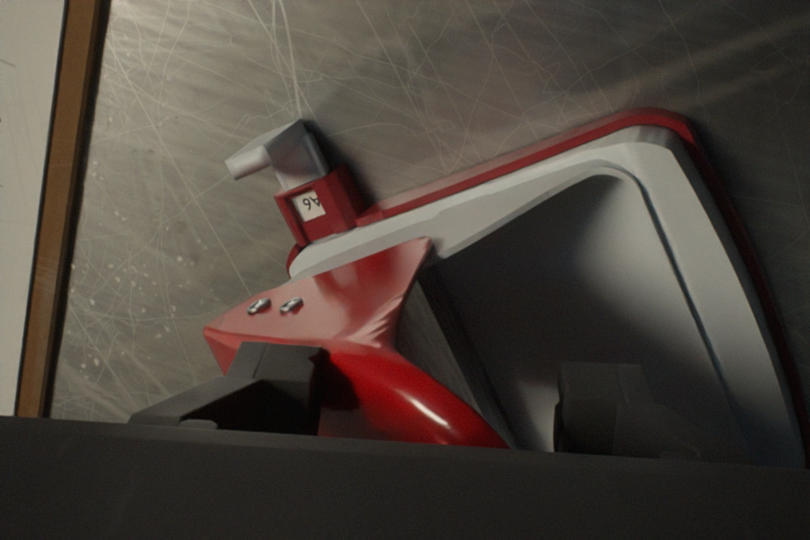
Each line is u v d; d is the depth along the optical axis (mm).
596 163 231
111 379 329
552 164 240
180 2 268
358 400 185
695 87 236
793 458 244
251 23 264
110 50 281
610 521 128
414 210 257
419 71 255
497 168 247
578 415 177
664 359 252
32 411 340
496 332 264
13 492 129
